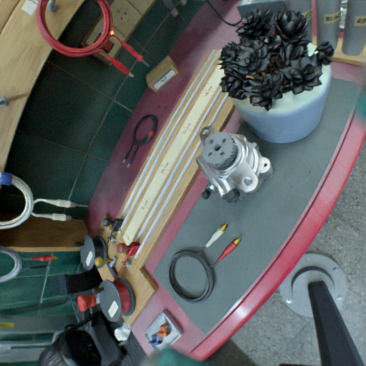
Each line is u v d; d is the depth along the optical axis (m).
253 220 0.247
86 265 0.407
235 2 0.389
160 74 0.444
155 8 0.407
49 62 0.319
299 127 0.193
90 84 0.415
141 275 0.337
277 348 0.709
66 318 0.615
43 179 0.438
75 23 0.308
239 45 0.178
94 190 0.584
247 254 0.240
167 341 0.274
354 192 0.705
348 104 0.191
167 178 0.356
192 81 0.383
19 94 0.167
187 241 0.307
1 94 0.152
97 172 0.562
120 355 0.420
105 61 0.389
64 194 0.507
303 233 0.203
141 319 0.328
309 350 0.613
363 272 0.589
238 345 0.836
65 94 0.382
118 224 0.398
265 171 0.210
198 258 0.272
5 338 0.508
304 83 0.135
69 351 0.325
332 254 0.706
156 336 0.291
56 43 0.155
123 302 0.315
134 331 0.331
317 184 0.204
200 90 0.360
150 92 0.513
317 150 0.212
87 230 0.555
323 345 0.267
